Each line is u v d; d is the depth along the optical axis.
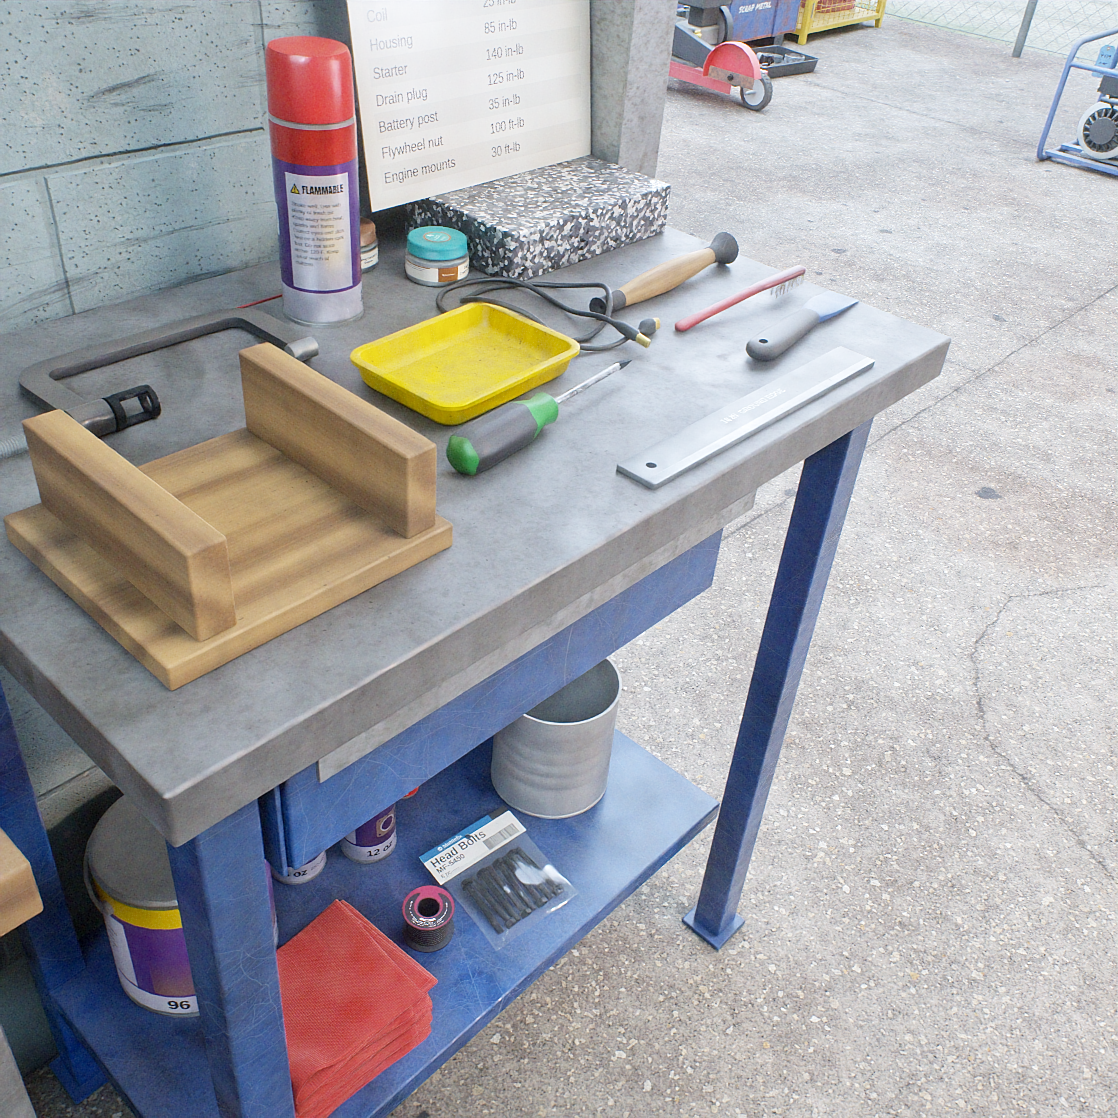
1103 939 1.604
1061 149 4.688
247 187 0.997
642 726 1.865
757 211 3.893
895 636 2.105
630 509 0.768
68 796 1.177
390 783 0.747
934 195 4.163
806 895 1.621
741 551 2.284
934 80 5.544
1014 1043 1.465
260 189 1.008
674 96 4.980
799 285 1.101
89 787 1.192
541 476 0.792
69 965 1.208
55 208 0.883
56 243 0.896
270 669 0.616
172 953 1.127
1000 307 3.380
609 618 0.868
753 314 1.039
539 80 1.125
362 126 0.993
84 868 1.129
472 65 1.058
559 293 1.043
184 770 0.555
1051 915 1.629
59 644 0.620
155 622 0.613
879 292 3.405
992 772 1.845
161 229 0.956
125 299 0.961
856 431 1.070
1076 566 2.332
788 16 5.771
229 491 0.717
